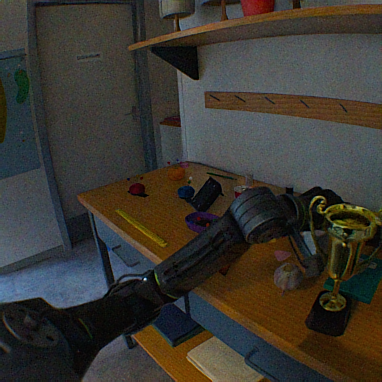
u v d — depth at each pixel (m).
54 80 2.092
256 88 1.037
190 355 1.102
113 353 1.411
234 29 0.752
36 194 2.150
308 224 0.453
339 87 0.793
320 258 0.373
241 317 0.513
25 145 1.990
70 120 2.274
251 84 1.048
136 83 2.577
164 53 1.108
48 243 2.301
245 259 0.673
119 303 0.428
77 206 2.495
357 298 0.496
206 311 0.660
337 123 0.836
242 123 1.140
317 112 0.859
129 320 0.417
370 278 0.533
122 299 0.456
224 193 1.047
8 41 1.694
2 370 0.151
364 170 0.807
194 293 0.678
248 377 0.969
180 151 2.612
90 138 2.431
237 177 1.191
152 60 2.529
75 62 2.159
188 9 0.971
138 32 2.361
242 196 0.411
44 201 2.208
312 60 0.831
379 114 0.704
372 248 0.650
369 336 0.409
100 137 2.490
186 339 1.213
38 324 0.215
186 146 1.452
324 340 0.424
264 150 1.095
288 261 0.649
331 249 0.405
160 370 1.309
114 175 2.669
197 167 1.346
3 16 1.602
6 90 1.784
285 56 0.901
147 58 2.479
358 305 0.484
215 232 0.429
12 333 0.191
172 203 0.995
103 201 1.047
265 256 0.677
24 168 2.025
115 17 2.257
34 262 2.237
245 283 0.593
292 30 0.746
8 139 1.889
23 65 1.815
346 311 0.430
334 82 0.800
